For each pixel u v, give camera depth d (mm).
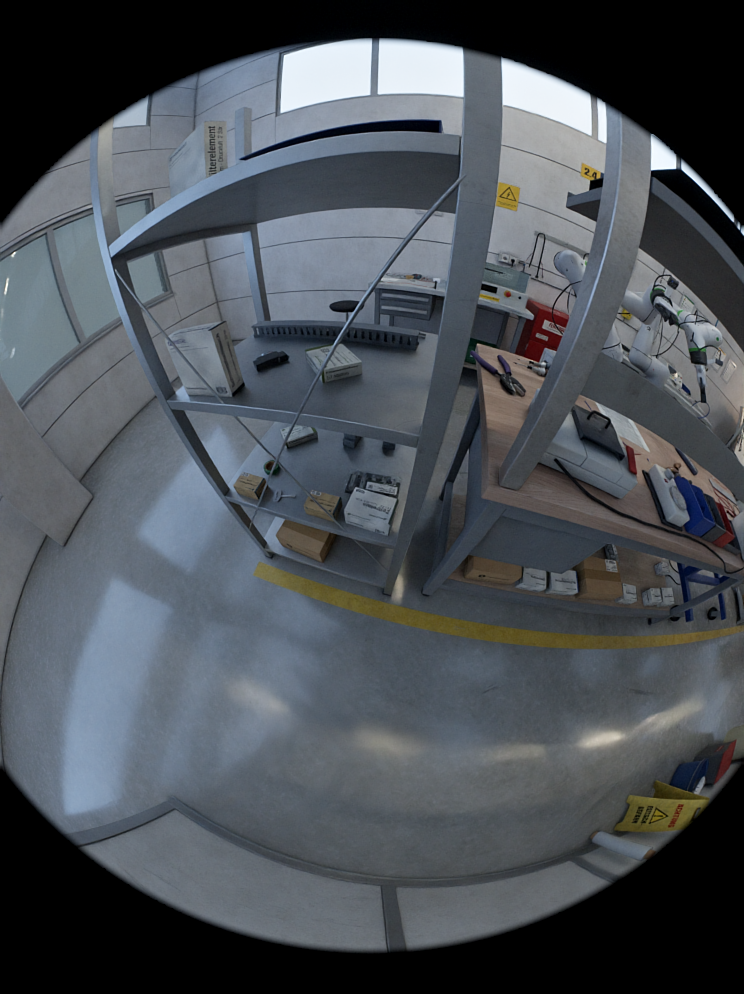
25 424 634
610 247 95
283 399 441
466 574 973
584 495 413
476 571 920
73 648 724
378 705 858
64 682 551
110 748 436
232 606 1083
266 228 1709
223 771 585
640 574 936
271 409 423
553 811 370
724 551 290
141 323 321
